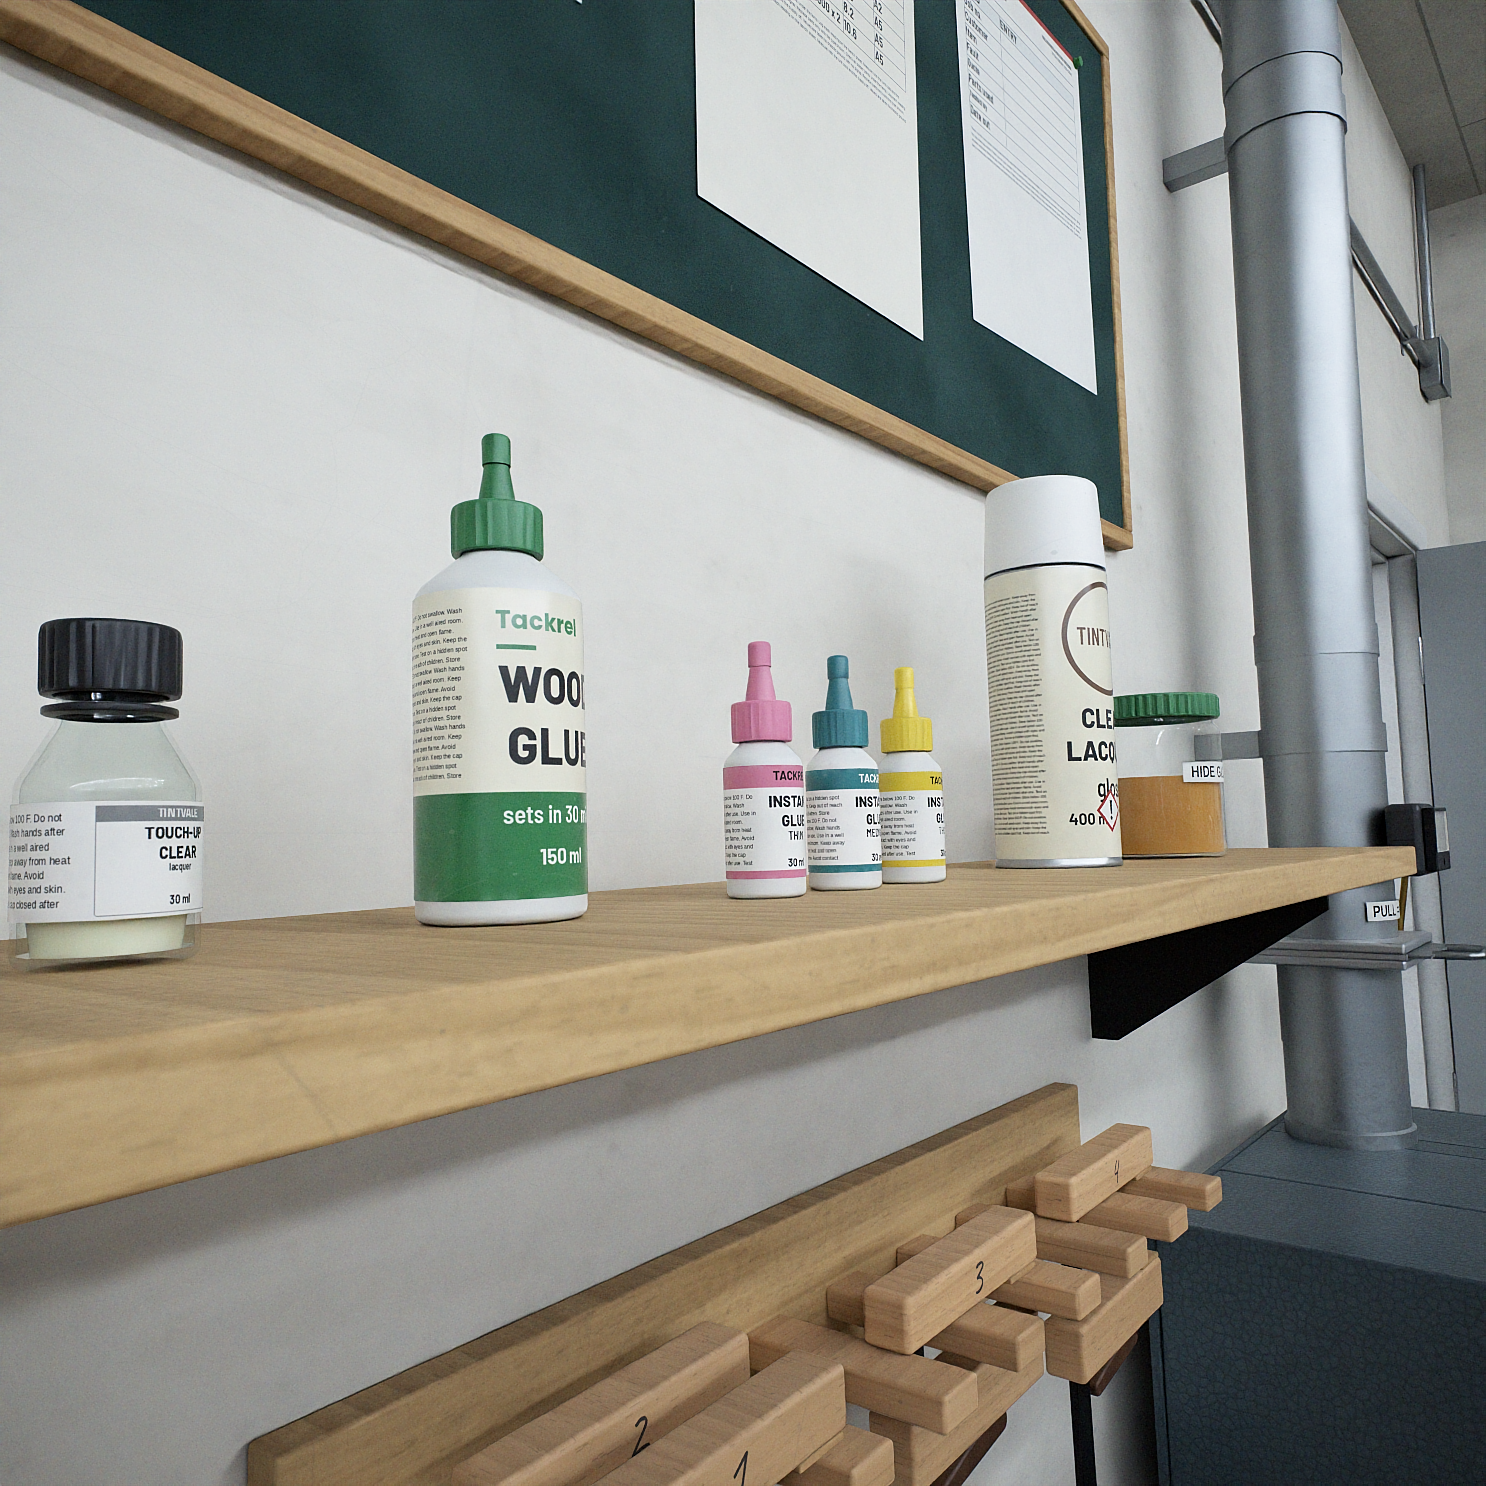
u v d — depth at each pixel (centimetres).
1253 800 127.6
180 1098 15.1
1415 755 218.7
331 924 33.9
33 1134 13.7
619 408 53.3
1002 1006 78.4
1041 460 86.9
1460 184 252.2
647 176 54.1
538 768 31.5
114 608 35.4
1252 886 52.5
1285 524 105.5
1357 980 100.9
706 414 58.2
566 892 31.9
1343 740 102.2
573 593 33.3
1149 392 110.4
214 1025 15.5
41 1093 13.8
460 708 31.2
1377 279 197.8
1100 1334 66.8
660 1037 22.0
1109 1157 69.7
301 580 40.2
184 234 37.9
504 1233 45.0
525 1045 19.5
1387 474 204.1
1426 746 217.6
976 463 77.8
